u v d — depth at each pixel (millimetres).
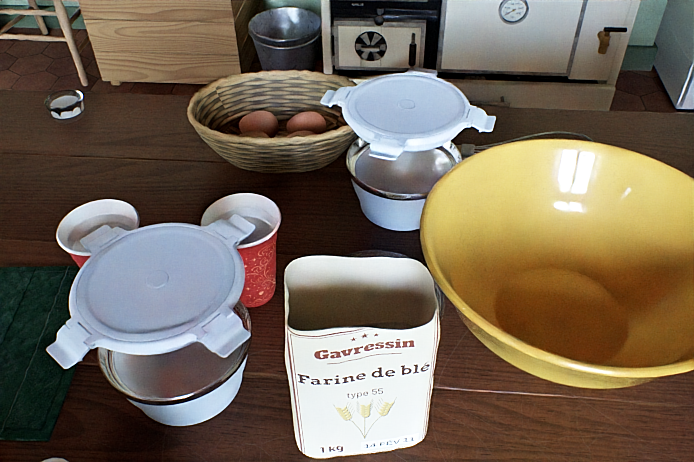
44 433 597
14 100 1024
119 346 492
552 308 682
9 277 740
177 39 2343
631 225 698
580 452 579
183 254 561
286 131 941
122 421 609
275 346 669
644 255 685
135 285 536
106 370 573
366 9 1890
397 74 773
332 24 1912
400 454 581
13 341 674
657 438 588
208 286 534
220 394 578
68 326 507
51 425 603
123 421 609
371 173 833
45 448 590
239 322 509
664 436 589
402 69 1986
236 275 540
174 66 2421
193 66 2413
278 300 714
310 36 2290
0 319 696
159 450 587
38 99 1025
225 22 2285
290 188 854
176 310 516
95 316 512
